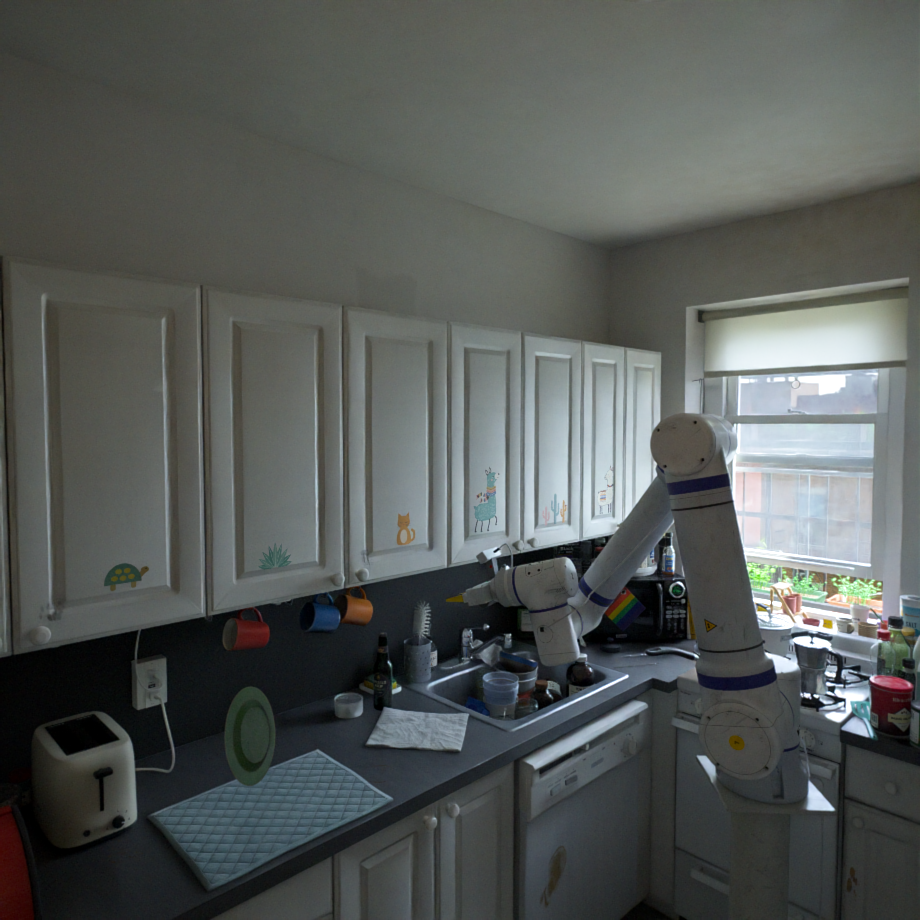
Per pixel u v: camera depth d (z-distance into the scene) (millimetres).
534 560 2862
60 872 1314
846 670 2356
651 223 2783
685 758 2298
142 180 1723
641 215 2677
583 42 1468
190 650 1842
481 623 2647
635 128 1893
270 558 1649
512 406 2253
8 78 1517
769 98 1719
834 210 2497
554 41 1464
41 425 1301
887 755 1853
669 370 2992
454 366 2061
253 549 1618
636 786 2282
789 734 1411
